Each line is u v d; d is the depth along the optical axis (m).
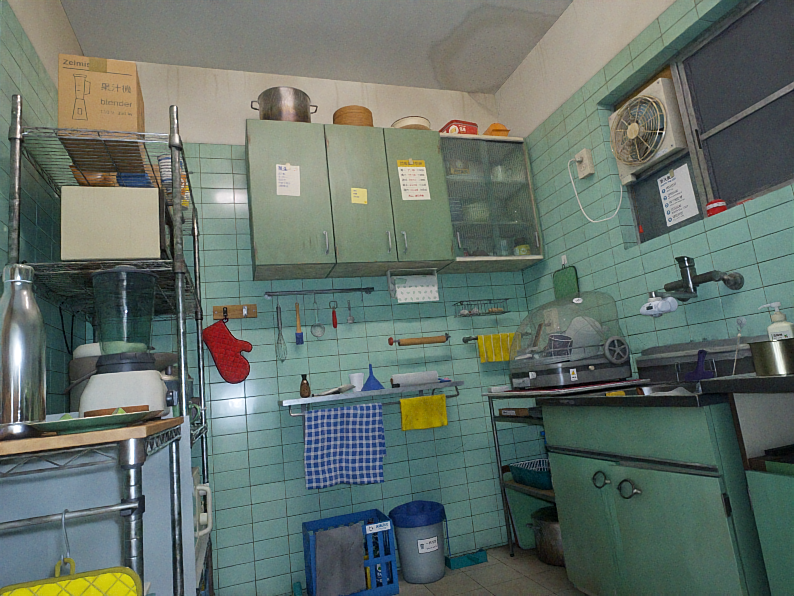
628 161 2.162
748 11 1.697
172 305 2.066
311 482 2.076
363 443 2.171
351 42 2.519
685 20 1.831
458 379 2.674
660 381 1.976
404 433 2.526
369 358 2.547
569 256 2.518
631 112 2.147
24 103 1.634
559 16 2.498
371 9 2.315
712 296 1.784
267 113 2.391
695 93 1.902
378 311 2.612
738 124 1.750
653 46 1.971
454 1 2.322
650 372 2.022
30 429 0.823
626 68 2.106
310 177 2.323
